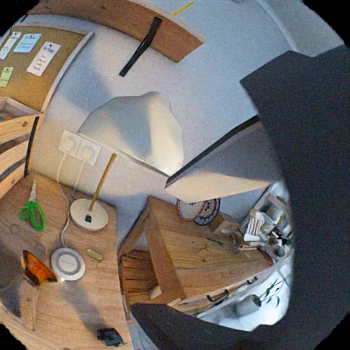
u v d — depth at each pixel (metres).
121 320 0.193
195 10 0.265
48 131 0.368
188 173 0.060
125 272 0.580
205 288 0.294
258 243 0.681
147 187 0.623
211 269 0.384
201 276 0.334
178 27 0.197
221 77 0.473
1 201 0.185
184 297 0.248
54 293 0.152
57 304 0.135
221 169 0.053
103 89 0.380
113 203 0.606
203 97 0.502
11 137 0.179
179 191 0.076
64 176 0.472
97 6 0.117
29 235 0.213
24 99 0.250
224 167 0.052
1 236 0.131
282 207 0.792
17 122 0.181
